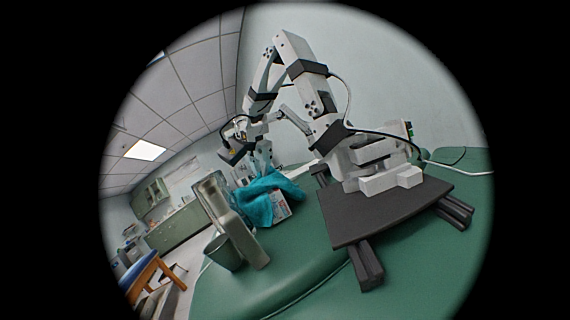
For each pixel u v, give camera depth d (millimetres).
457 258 50
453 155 157
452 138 237
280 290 125
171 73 705
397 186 141
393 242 111
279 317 93
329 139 145
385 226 101
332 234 126
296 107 939
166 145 2129
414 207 98
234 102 2405
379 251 112
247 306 114
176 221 2731
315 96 126
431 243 80
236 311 110
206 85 1365
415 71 214
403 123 113
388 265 93
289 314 93
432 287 50
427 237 88
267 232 245
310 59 120
